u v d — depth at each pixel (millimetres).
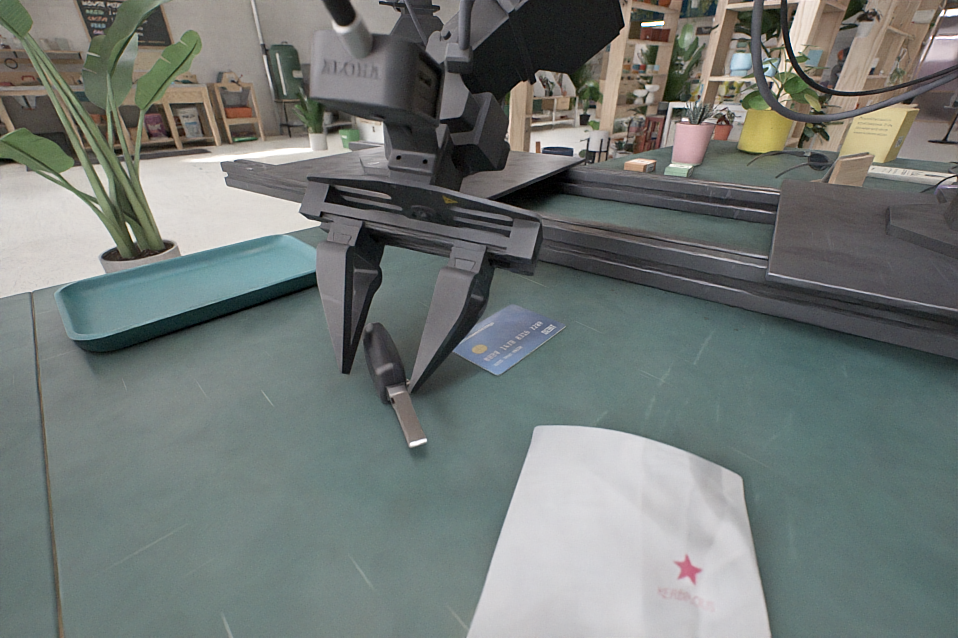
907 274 305
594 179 653
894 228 374
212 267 418
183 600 160
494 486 204
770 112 969
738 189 556
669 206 610
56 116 6097
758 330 327
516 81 285
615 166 893
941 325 295
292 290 376
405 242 278
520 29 253
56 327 329
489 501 197
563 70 288
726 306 361
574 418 244
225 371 281
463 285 228
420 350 242
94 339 286
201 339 315
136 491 201
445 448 224
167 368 284
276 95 7900
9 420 242
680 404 254
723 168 877
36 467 213
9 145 1268
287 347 306
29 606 158
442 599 160
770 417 245
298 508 193
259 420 242
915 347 302
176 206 3878
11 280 2505
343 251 245
